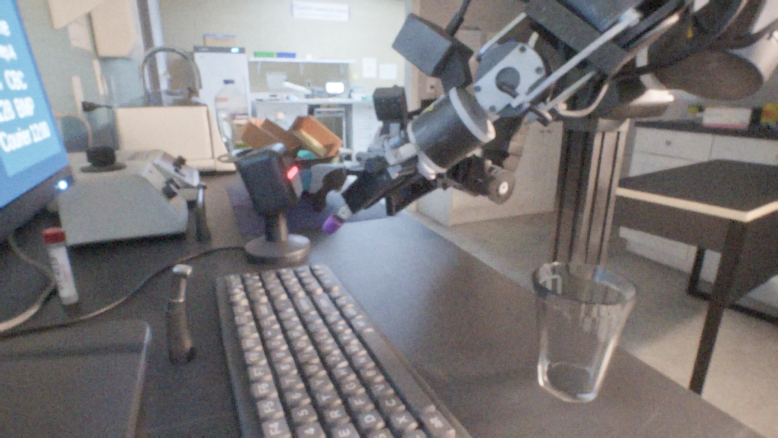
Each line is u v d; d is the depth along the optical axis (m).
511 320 0.439
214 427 0.302
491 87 0.346
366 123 6.317
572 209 0.656
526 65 0.330
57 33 1.143
